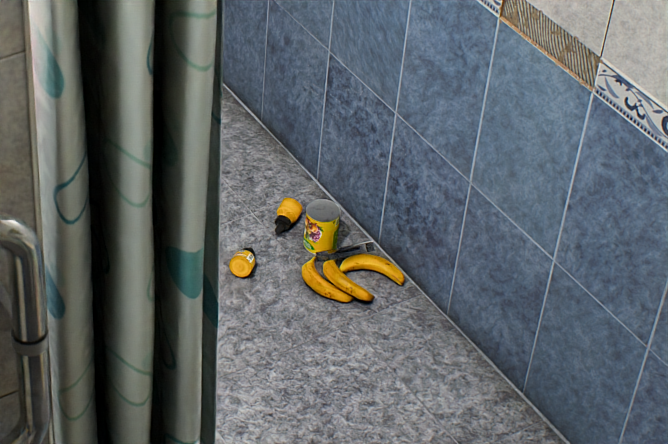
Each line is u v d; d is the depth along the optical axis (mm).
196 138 1403
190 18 1328
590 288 2799
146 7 1282
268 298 3343
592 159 2680
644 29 2460
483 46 2871
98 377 1726
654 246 2601
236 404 3108
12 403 1501
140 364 1561
